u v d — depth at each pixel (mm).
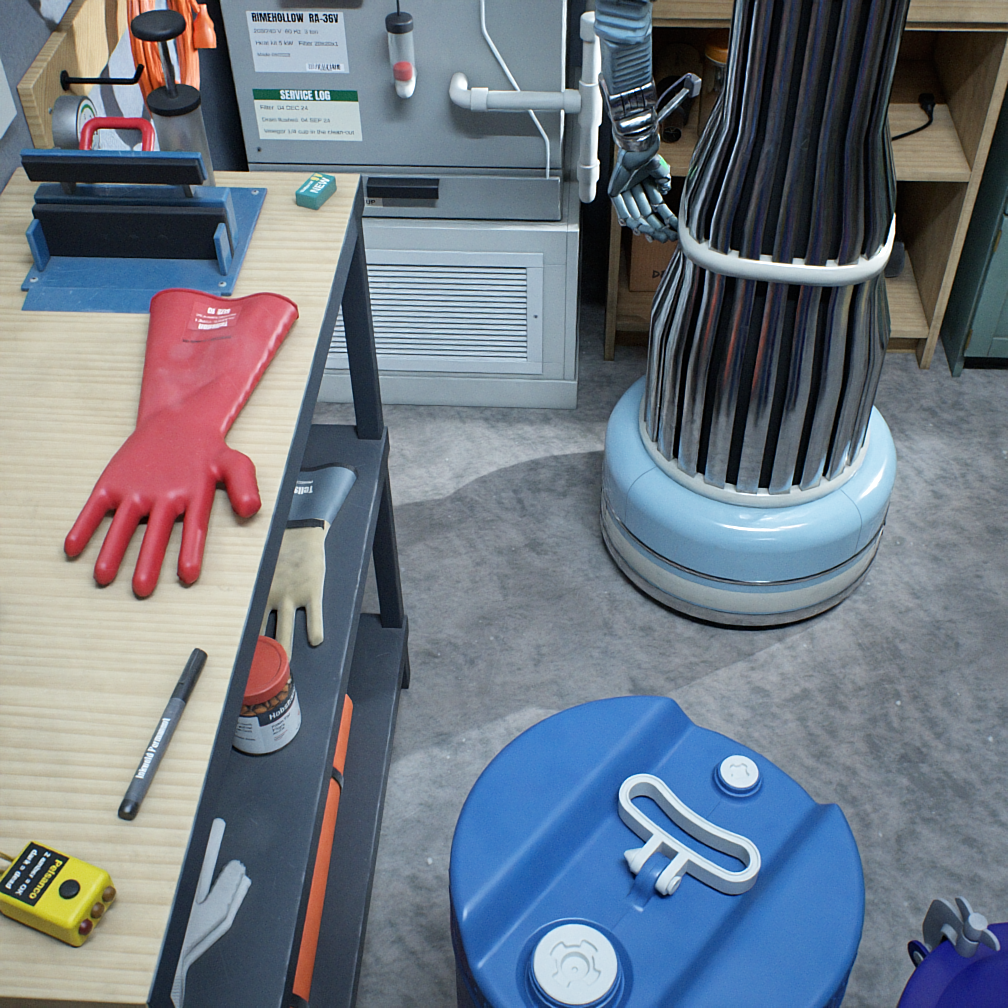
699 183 1755
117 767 909
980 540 2271
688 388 1911
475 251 2289
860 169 1658
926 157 2327
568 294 2343
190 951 1195
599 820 1180
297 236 1365
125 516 1042
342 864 1684
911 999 1308
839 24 1537
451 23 2028
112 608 1011
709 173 1717
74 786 899
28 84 1470
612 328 2571
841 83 1587
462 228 2260
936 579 2210
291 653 1435
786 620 2104
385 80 2102
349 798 1753
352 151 2195
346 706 1784
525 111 2126
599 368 2614
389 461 2432
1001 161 2314
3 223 1390
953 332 2578
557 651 2112
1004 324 2469
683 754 1234
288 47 2071
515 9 2007
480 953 1095
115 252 1326
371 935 1774
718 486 1995
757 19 1558
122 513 1041
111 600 1017
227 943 1208
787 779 1214
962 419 2492
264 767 1342
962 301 2524
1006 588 2194
